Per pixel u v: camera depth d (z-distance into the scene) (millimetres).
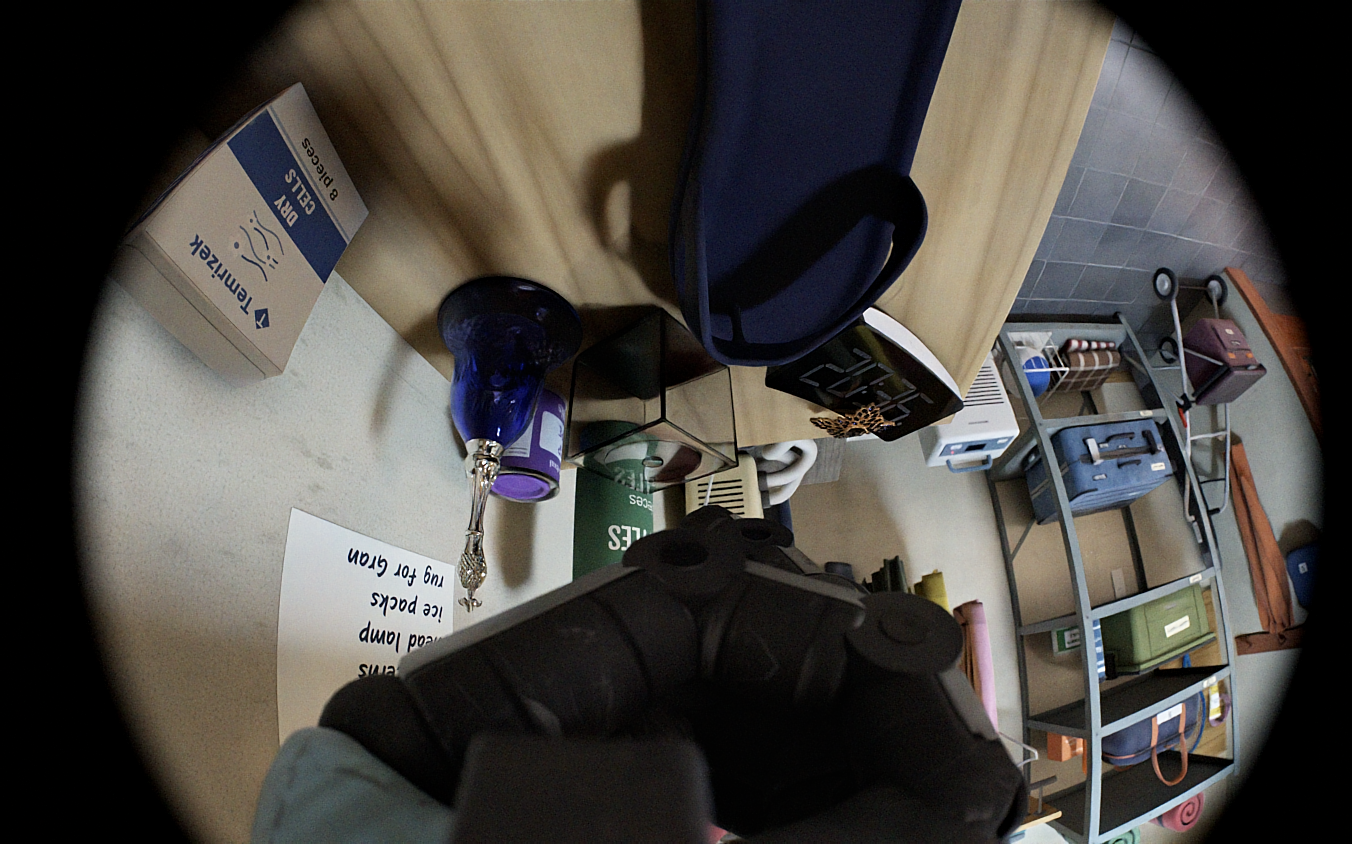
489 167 163
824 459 1046
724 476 957
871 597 75
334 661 180
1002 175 163
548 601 72
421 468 285
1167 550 1292
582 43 115
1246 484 890
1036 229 190
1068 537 1043
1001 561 1497
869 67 103
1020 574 1459
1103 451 1098
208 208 72
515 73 122
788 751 77
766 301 222
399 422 264
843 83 111
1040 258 1107
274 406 162
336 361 207
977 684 1020
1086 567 1391
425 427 292
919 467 1704
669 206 199
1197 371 955
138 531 83
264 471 155
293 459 175
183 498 107
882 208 160
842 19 88
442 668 53
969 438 1223
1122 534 1387
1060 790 1083
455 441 328
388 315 240
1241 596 949
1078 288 1194
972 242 209
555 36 110
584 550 357
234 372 116
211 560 119
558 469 331
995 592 1461
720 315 231
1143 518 1378
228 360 109
